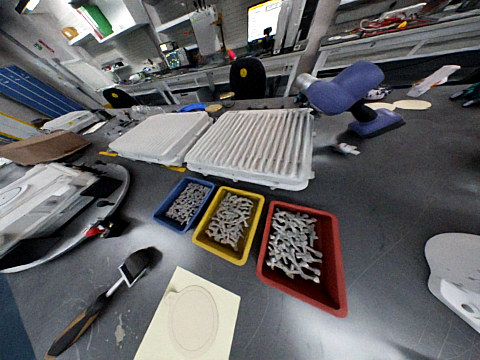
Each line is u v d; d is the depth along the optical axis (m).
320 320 0.134
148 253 0.217
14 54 3.110
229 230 0.201
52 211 0.231
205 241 0.193
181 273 0.188
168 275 0.190
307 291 0.138
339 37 1.051
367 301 0.136
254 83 1.079
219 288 0.168
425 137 0.256
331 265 0.145
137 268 0.181
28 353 0.701
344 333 0.126
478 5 0.743
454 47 0.854
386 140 0.272
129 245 0.234
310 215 0.202
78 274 0.218
